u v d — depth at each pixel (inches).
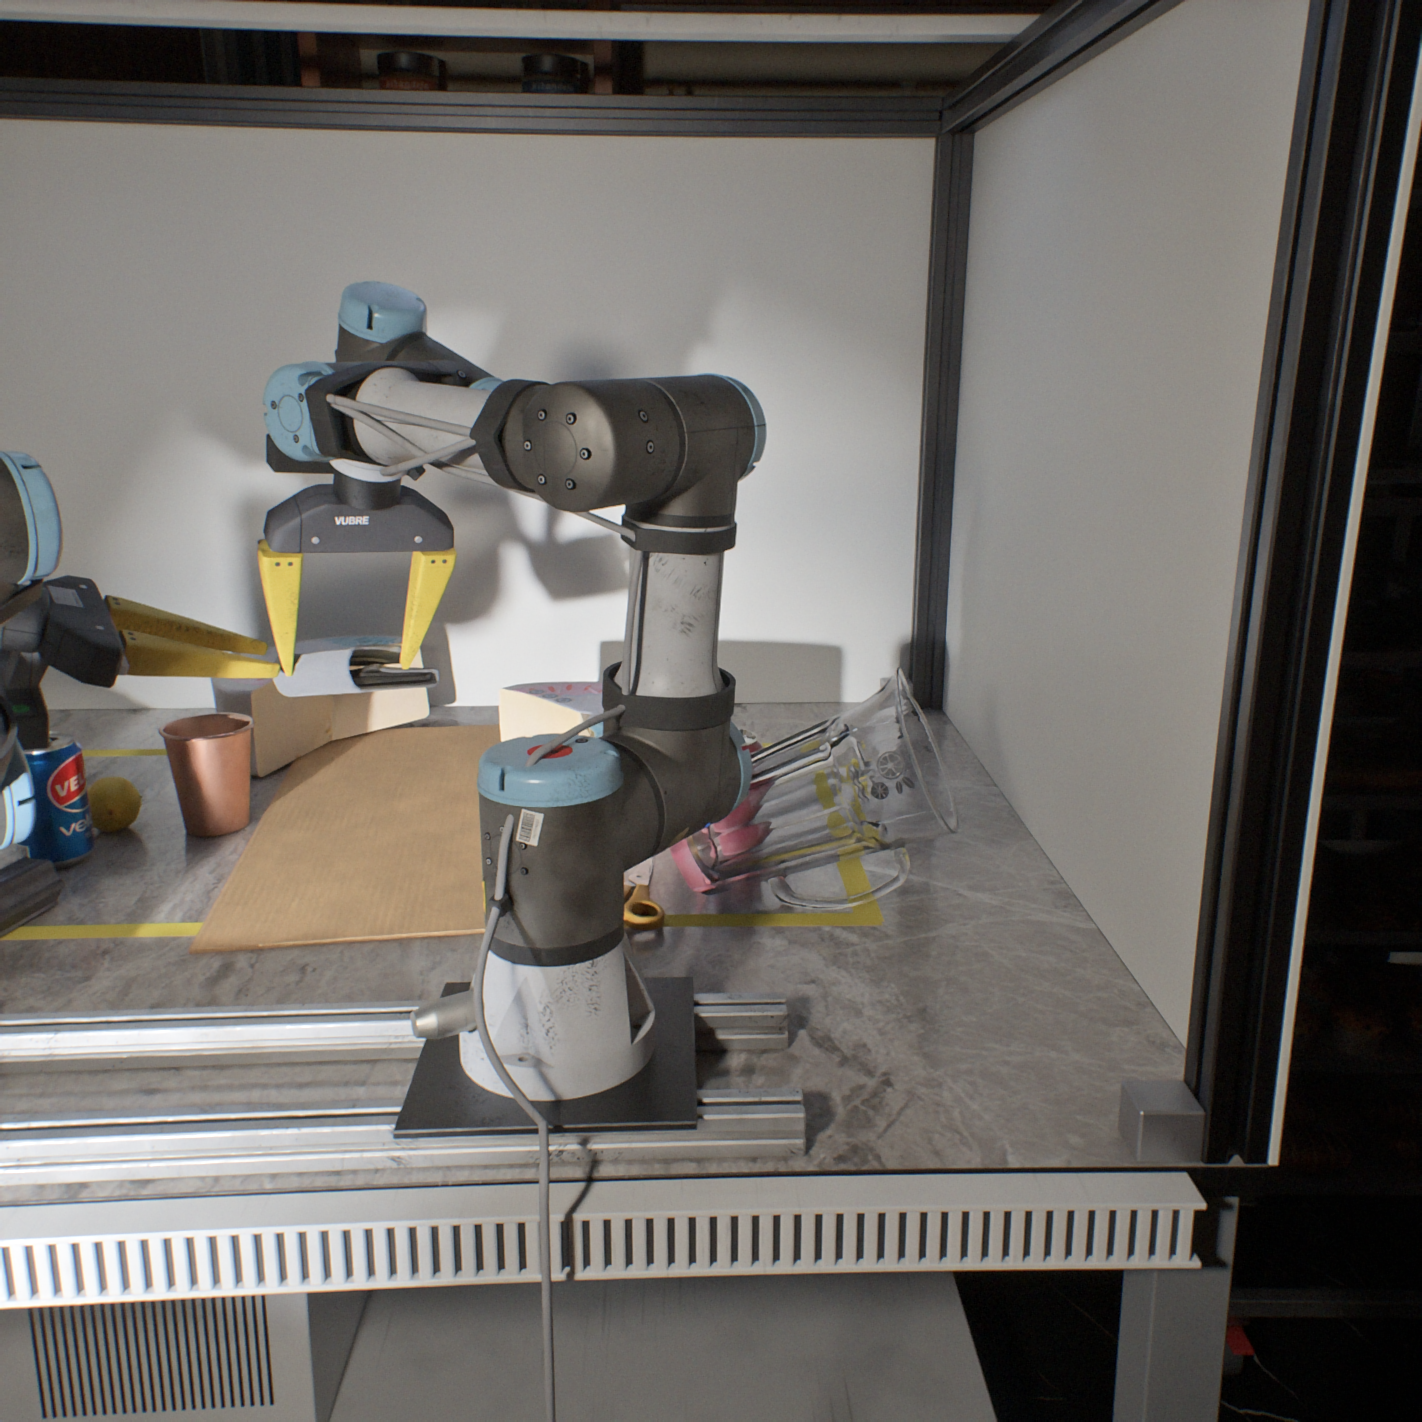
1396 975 71.95
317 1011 36.67
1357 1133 74.76
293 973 41.24
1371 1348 75.70
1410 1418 71.14
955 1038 37.55
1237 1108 32.17
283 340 64.44
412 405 32.44
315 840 51.25
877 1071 35.87
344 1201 30.90
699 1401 59.30
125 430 65.29
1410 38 25.52
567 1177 31.54
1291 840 29.93
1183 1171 32.17
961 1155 32.37
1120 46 42.14
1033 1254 31.23
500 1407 59.03
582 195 63.23
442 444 32.10
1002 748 56.85
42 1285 30.23
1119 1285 79.87
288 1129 31.40
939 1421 58.40
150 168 62.18
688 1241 30.78
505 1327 63.50
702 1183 31.44
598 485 29.39
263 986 40.46
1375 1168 71.78
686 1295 65.46
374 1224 30.18
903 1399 59.51
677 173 63.15
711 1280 66.45
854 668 70.20
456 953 42.45
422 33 48.67
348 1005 36.91
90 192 62.36
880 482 67.55
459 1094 32.27
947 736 64.90
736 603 68.95
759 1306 64.77
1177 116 37.42
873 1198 30.96
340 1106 32.25
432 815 53.81
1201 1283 33.52
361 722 63.83
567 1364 61.32
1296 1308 70.54
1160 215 38.59
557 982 31.89
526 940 31.75
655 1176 31.61
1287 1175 71.01
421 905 45.53
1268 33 31.93
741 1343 62.52
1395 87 25.74
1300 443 27.49
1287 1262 82.15
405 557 67.54
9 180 62.10
